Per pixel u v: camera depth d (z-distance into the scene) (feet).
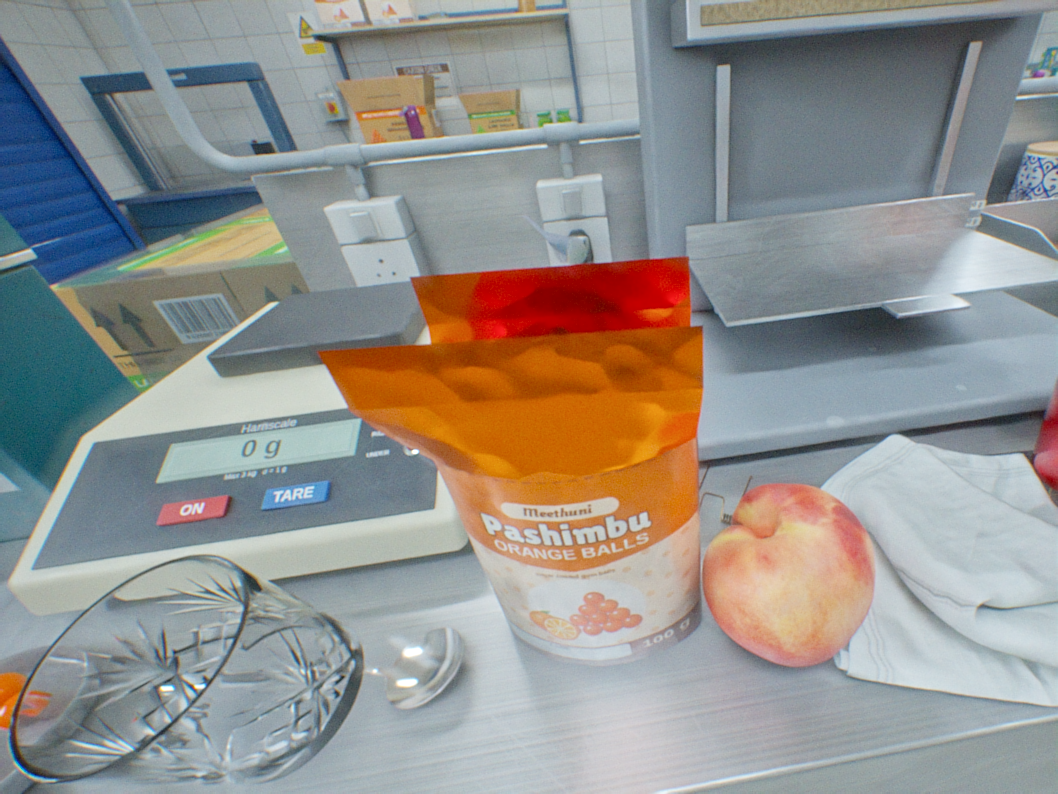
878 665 0.797
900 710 0.759
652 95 1.397
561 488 0.581
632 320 0.667
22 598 0.959
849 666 0.789
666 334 0.449
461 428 0.524
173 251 3.206
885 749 0.719
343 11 8.718
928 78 1.470
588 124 2.015
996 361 1.377
